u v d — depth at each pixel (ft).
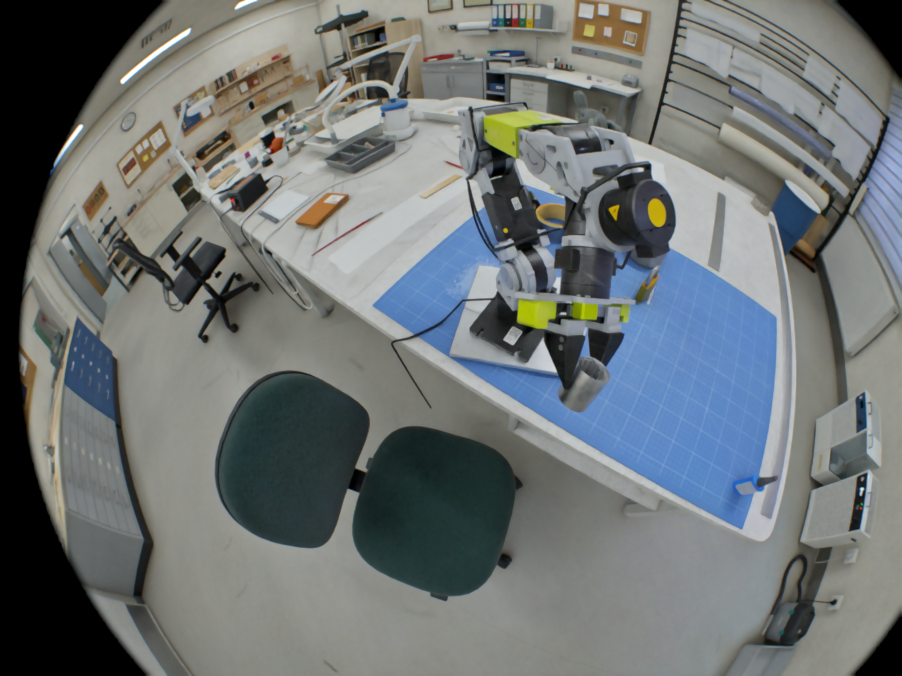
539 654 2.467
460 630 2.673
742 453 1.477
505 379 1.779
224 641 1.679
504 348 1.796
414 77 9.883
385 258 2.318
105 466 1.857
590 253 0.896
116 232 4.647
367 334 4.874
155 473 3.111
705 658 1.990
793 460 3.492
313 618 2.511
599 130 0.807
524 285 1.482
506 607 2.861
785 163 4.868
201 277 3.723
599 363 1.058
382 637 2.521
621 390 1.733
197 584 2.187
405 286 2.147
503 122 0.912
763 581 2.499
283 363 4.588
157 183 5.720
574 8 5.346
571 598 2.895
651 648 2.326
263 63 7.570
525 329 1.831
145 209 5.629
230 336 4.904
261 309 5.240
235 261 6.192
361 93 10.545
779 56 2.755
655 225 0.692
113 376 3.917
